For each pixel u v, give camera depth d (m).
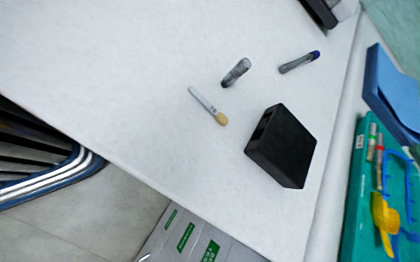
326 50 0.325
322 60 0.309
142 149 0.135
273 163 0.164
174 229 0.608
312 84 0.276
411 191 0.360
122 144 0.129
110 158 0.125
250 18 0.234
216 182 0.160
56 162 0.554
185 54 0.172
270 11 0.261
